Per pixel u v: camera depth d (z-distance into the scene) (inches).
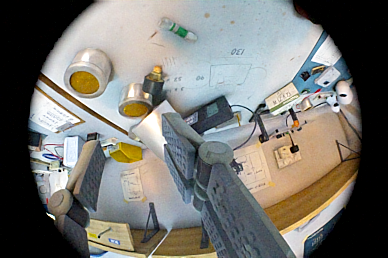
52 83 4.34
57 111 6.13
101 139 13.80
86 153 2.13
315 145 18.36
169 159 3.23
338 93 10.25
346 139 16.76
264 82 10.06
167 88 8.83
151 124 6.77
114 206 19.29
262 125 15.31
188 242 11.87
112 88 7.08
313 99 15.06
